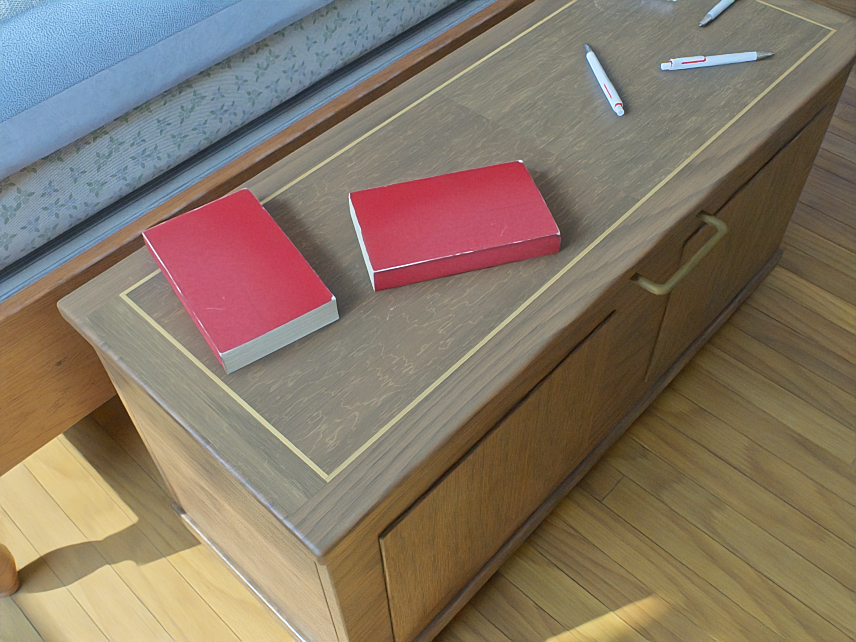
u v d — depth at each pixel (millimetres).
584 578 1087
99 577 1101
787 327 1347
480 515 876
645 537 1122
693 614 1053
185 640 1045
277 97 1048
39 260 942
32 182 854
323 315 733
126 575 1102
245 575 1006
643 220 822
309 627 901
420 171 875
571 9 1074
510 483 896
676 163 876
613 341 918
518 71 988
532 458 908
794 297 1388
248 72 991
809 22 1045
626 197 843
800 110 942
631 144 897
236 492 744
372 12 1093
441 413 683
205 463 768
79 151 877
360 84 1106
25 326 884
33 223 881
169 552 1121
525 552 1112
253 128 1086
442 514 785
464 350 723
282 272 750
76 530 1144
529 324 741
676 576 1086
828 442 1209
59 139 834
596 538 1122
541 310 751
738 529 1126
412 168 879
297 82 1060
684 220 832
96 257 911
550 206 837
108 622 1062
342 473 649
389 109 945
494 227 781
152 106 915
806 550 1104
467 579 986
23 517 1158
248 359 714
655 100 946
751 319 1359
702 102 942
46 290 882
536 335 733
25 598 1084
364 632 810
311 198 852
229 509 821
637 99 948
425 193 813
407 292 767
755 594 1068
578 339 825
